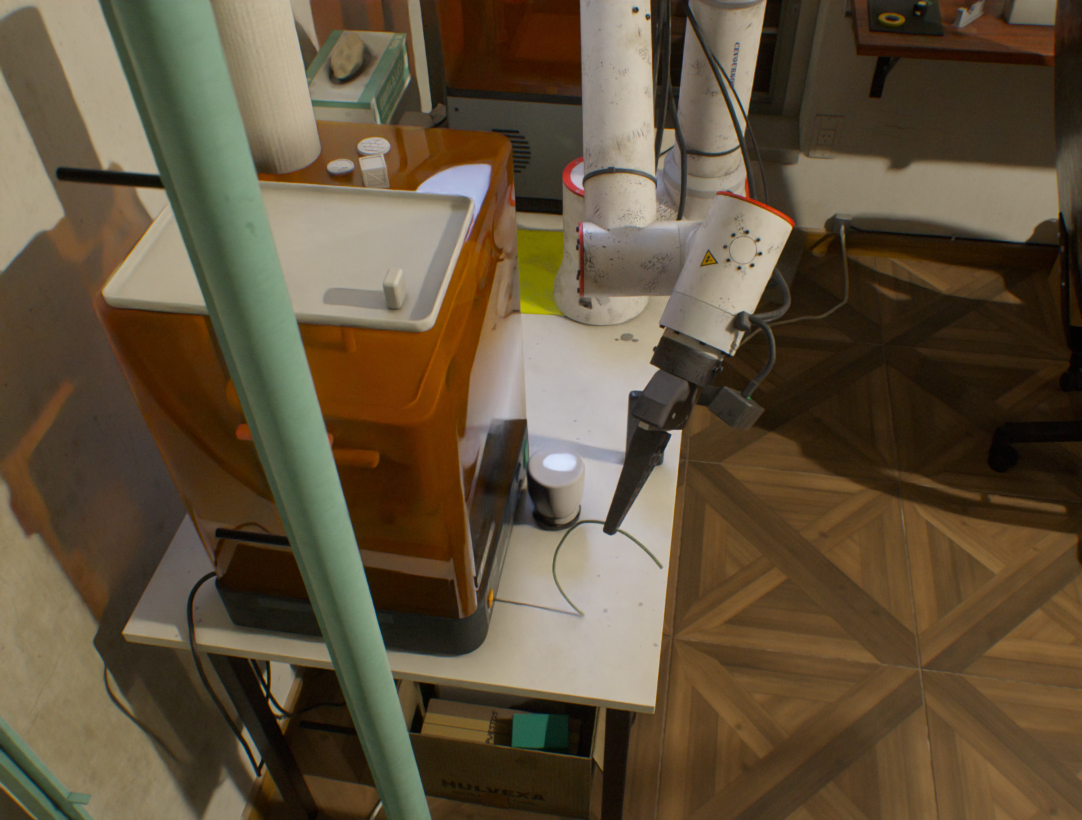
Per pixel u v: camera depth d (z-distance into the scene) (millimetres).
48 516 1015
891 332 2539
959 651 1877
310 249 811
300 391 457
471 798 1667
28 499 982
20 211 926
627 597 1120
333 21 1637
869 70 2403
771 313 907
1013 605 1949
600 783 1703
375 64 1430
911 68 2383
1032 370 2431
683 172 1271
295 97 862
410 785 771
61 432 1023
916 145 2524
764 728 1771
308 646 1080
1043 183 2545
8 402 937
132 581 1192
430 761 1584
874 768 1716
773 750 1742
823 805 1671
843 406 2350
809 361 2465
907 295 2646
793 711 1794
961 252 2717
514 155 1581
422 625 1027
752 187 1116
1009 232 2663
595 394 1356
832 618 1933
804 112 2569
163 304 752
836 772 1712
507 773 1570
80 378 1046
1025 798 1675
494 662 1063
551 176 1598
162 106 347
